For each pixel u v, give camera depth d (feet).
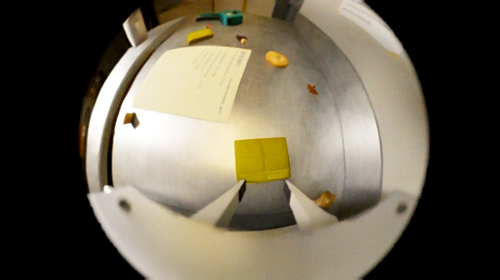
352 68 0.473
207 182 0.474
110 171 1.869
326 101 0.723
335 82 0.697
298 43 0.909
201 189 0.461
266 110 0.606
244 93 0.608
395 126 0.249
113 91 0.304
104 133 0.272
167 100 0.518
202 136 0.518
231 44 0.712
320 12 0.536
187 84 0.561
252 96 0.612
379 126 0.394
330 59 0.681
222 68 0.626
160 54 0.593
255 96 0.615
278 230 0.265
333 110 0.718
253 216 0.404
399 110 0.195
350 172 0.558
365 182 0.408
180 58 0.602
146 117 0.472
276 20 1.093
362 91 0.441
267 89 0.642
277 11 2.397
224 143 0.529
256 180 0.464
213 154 0.509
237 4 2.426
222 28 0.787
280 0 1.713
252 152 0.489
